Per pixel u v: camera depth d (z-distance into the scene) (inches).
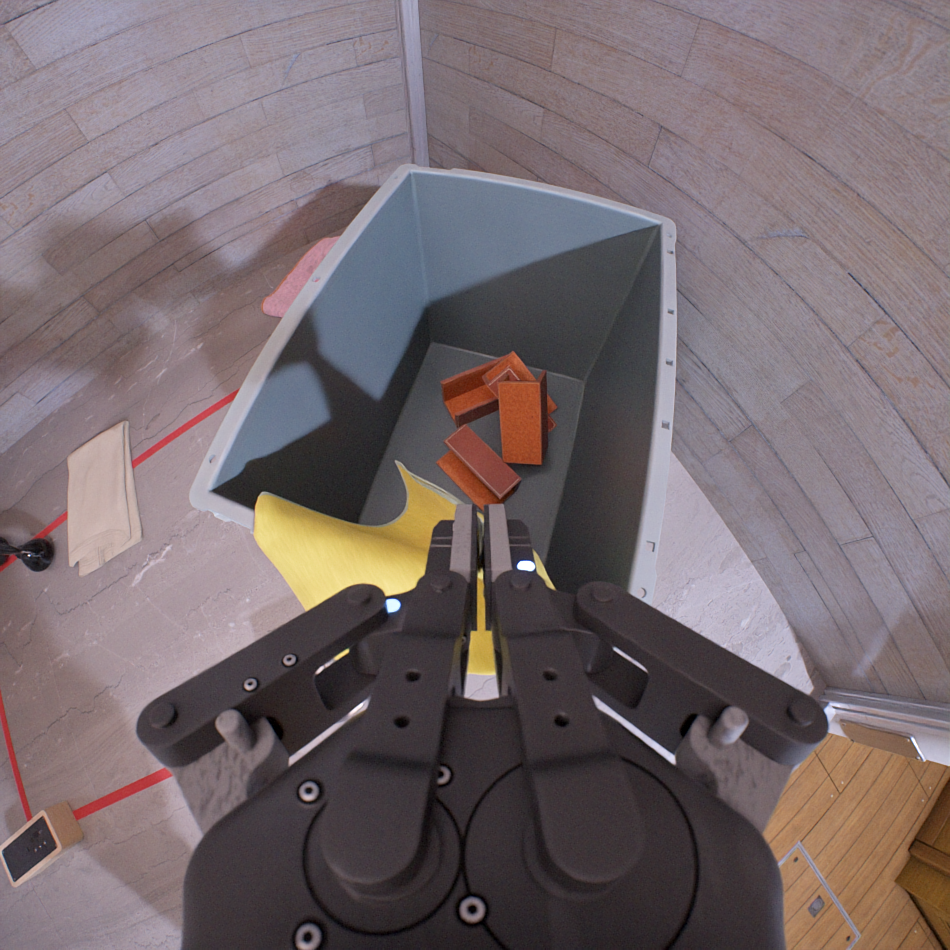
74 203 14.94
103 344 23.46
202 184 19.74
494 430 22.70
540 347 22.38
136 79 12.27
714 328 15.43
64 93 10.60
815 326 10.93
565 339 21.12
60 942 10.10
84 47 9.71
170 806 14.53
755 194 10.15
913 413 8.78
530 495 21.36
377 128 23.66
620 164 14.26
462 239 16.86
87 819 13.41
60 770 14.29
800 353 12.08
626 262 15.34
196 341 25.82
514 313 20.49
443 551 4.33
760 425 15.71
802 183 8.51
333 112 20.79
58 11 8.06
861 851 30.78
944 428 7.93
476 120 19.88
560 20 11.00
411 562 8.35
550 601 3.27
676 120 10.71
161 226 20.12
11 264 14.51
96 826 13.33
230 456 9.50
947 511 8.60
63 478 21.57
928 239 6.22
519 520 4.93
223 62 14.22
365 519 20.75
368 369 16.89
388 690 2.22
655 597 19.87
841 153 6.97
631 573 8.43
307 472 14.04
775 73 6.99
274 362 10.34
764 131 8.45
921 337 7.60
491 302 20.22
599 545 11.62
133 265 20.79
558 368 23.61
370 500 21.13
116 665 17.30
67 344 21.08
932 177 5.39
